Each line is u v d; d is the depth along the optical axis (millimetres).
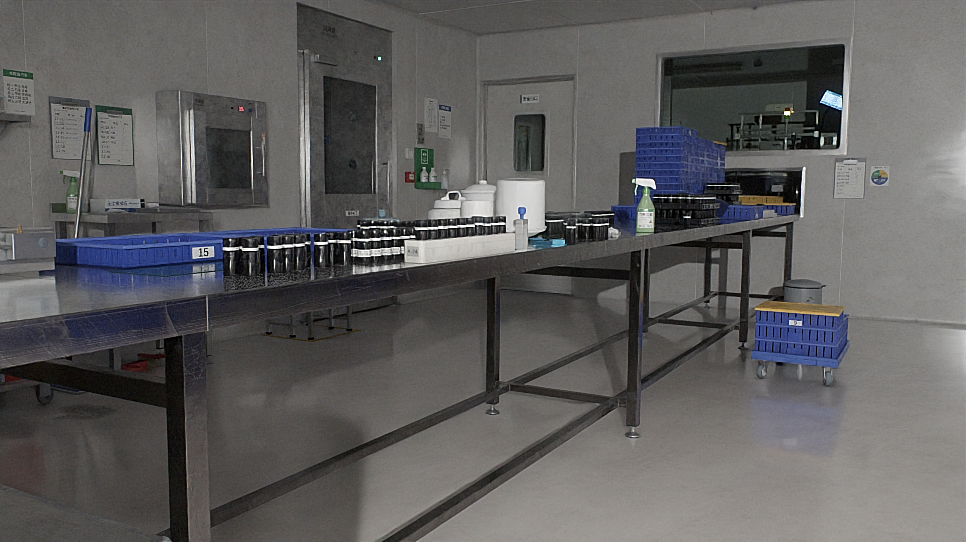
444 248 1832
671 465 2857
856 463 2893
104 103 4363
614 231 2894
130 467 2795
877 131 6137
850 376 4276
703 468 2828
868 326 5904
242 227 5281
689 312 6532
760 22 6491
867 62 6131
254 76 5300
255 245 1468
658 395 3844
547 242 2358
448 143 7442
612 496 2561
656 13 6775
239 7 5156
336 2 5970
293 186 5678
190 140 4625
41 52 4042
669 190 5005
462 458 2915
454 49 7443
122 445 3035
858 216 6251
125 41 4454
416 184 6991
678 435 3211
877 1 6064
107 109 4366
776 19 6429
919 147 6007
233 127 4857
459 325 5813
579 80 7305
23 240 1429
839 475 2768
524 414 3498
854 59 6174
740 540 2243
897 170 6091
